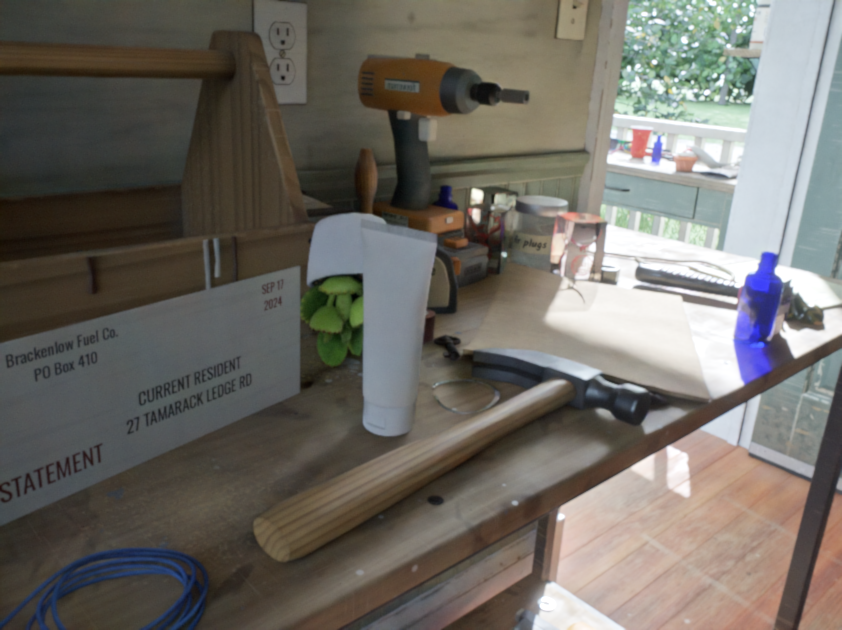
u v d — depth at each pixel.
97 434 0.458
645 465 2.221
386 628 1.299
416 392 0.543
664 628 1.583
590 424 0.579
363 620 1.278
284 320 0.568
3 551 0.401
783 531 1.942
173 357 0.491
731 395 0.655
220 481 0.476
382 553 0.417
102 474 0.468
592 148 1.314
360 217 0.627
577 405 0.599
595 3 1.238
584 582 1.708
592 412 0.599
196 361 0.508
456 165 1.104
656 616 1.616
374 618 1.294
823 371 2.104
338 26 0.923
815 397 2.129
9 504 0.422
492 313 0.800
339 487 0.433
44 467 0.434
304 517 0.406
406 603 1.344
